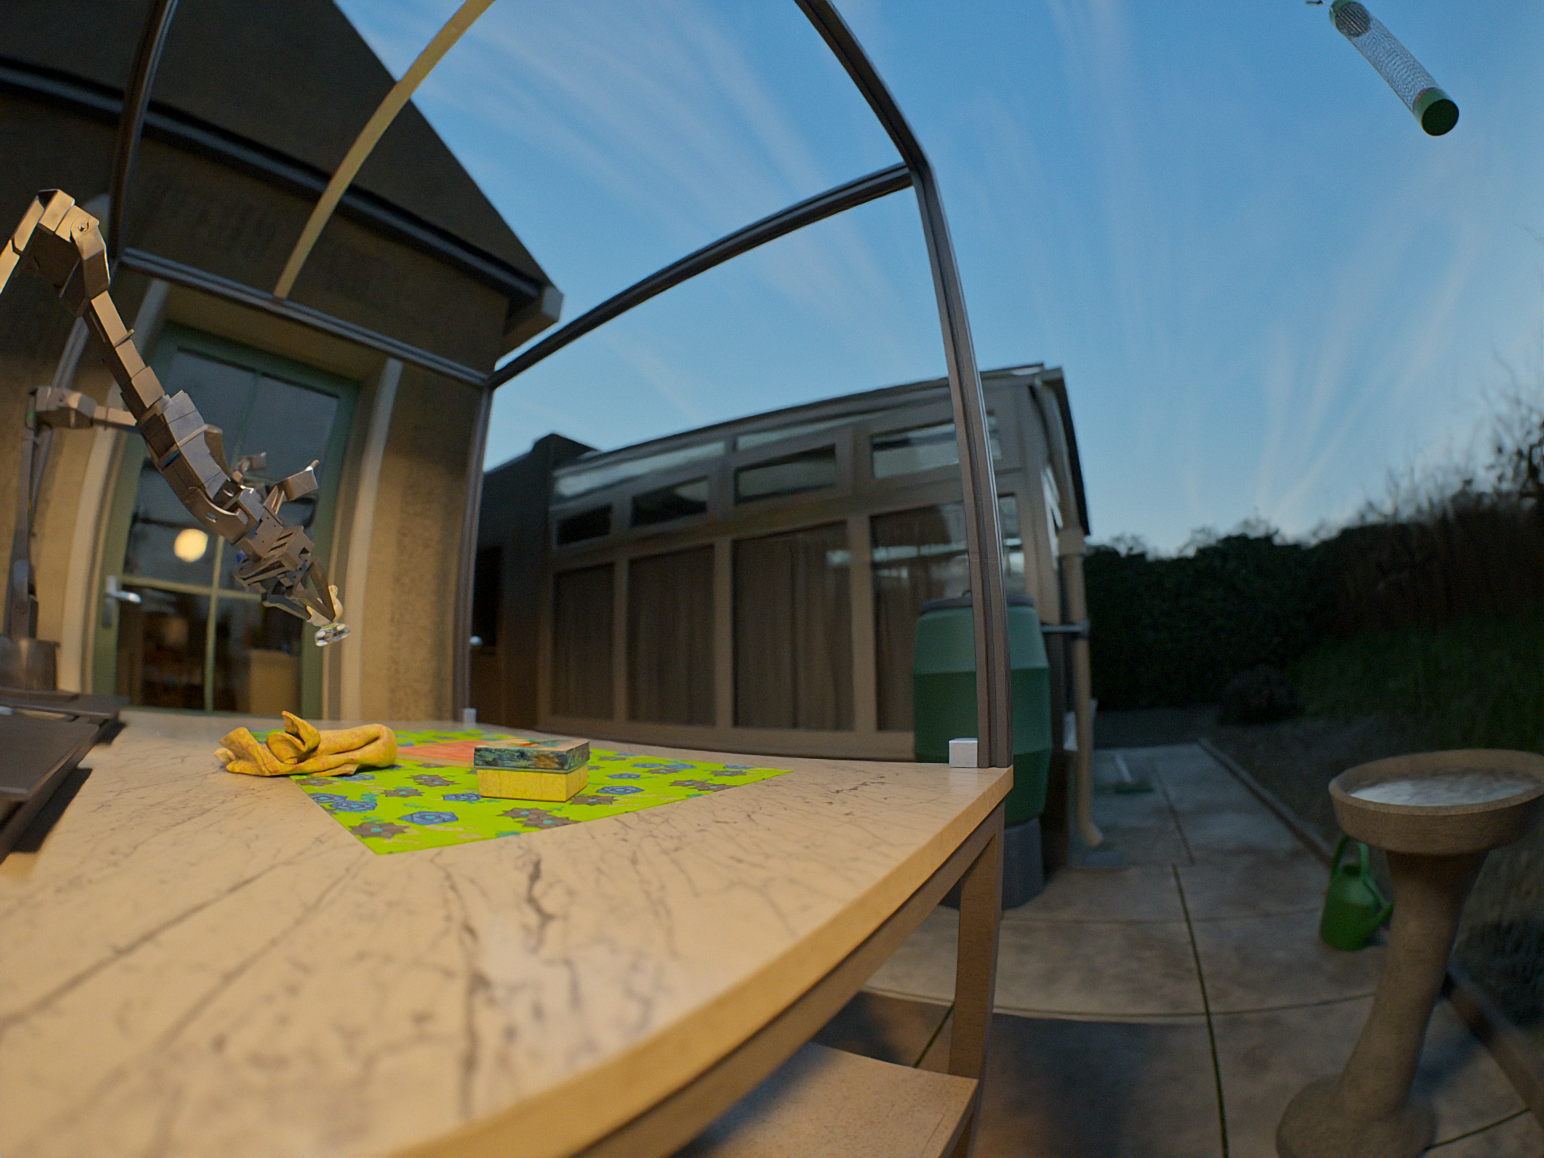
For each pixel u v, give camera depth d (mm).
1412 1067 266
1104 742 5300
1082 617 2162
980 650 719
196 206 1058
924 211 837
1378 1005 368
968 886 662
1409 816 357
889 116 744
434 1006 152
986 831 605
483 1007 159
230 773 436
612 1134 142
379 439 1825
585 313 1321
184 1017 86
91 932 93
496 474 4590
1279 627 7410
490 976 183
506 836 395
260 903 189
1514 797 244
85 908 104
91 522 888
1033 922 1543
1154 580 8582
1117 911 1497
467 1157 91
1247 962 967
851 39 589
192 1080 62
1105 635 8764
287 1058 94
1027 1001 1089
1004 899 1690
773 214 1021
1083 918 1503
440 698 1987
